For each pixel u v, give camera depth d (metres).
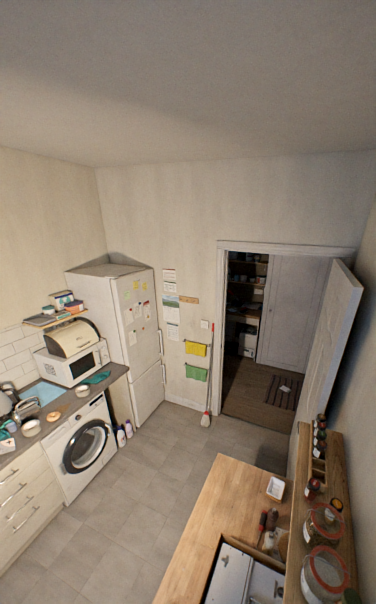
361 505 0.771
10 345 1.855
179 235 2.183
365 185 1.549
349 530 0.795
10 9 0.528
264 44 0.614
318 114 1.007
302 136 1.273
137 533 1.852
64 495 1.935
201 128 1.196
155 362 2.789
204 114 1.034
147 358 2.616
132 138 1.374
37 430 1.582
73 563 1.684
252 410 3.076
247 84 0.797
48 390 1.974
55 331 1.971
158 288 2.518
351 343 1.351
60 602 1.513
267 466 2.381
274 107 0.954
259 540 1.215
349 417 1.099
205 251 2.151
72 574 1.632
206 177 1.893
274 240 1.893
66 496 1.951
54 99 0.933
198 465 2.374
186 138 1.351
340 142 1.354
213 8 0.512
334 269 1.639
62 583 1.591
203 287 2.309
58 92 0.879
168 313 2.594
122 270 2.263
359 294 1.003
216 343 2.507
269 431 2.776
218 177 1.860
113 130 1.254
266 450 2.546
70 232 2.139
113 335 2.239
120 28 0.573
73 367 1.989
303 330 3.539
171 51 0.648
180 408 3.079
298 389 3.468
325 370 1.277
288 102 0.911
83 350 2.056
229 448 2.558
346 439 1.076
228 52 0.646
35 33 0.596
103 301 2.103
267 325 3.718
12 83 0.826
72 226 2.145
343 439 1.123
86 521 1.917
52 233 1.995
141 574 1.640
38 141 1.474
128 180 2.152
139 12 0.527
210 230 2.055
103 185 2.268
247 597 0.994
